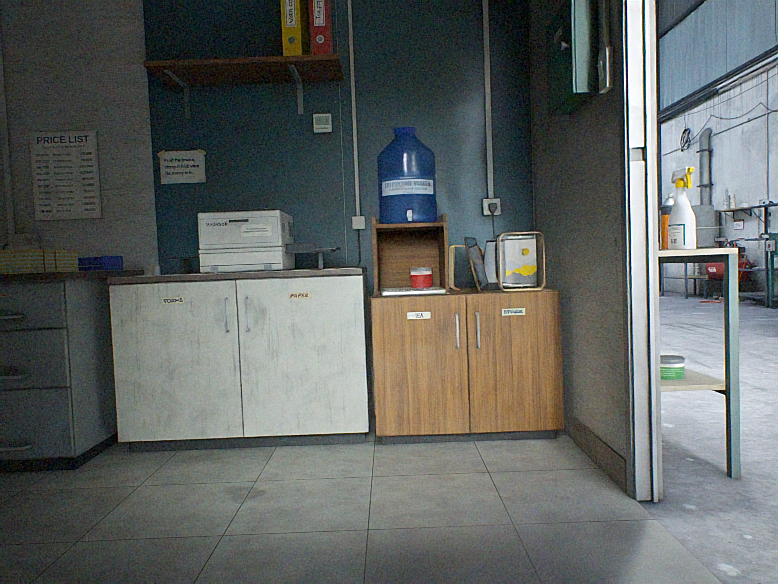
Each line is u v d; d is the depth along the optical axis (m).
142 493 1.954
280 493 1.905
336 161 2.780
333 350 2.330
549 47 2.146
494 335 2.297
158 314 2.324
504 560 1.429
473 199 2.788
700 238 9.029
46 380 2.154
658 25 10.894
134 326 2.326
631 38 1.682
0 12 2.751
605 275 1.918
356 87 2.764
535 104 2.714
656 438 1.720
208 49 2.756
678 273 10.525
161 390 2.338
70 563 1.503
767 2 7.867
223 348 2.330
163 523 1.716
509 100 2.767
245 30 2.752
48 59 2.761
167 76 2.612
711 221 9.017
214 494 1.919
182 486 2.002
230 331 2.327
